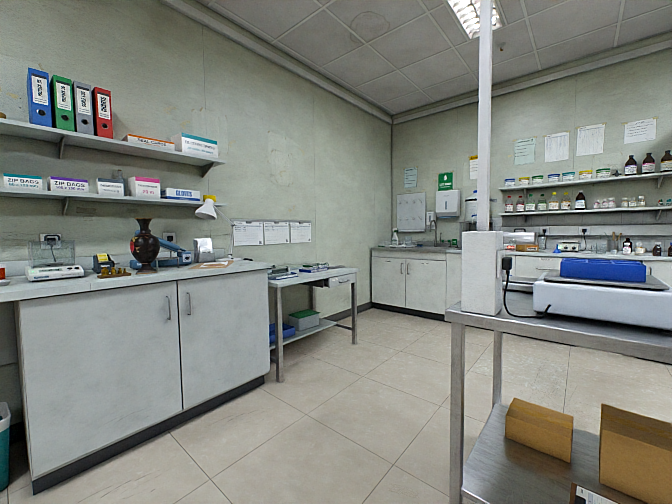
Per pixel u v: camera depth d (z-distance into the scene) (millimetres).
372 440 1546
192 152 2029
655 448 914
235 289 1858
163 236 2083
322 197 3351
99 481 1309
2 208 1507
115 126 1859
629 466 957
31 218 1587
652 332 734
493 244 876
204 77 2282
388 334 3120
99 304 1334
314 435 1589
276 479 1309
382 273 3991
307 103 3129
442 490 1243
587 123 3022
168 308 1558
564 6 2321
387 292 3955
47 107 1457
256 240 2681
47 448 1215
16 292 1122
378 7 2310
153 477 1328
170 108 2102
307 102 3128
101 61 1796
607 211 2913
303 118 3091
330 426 1661
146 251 1546
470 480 1030
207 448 1503
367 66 3139
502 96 3505
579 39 2730
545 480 1026
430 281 3553
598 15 2424
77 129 1546
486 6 884
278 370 2142
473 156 3749
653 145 2730
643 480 936
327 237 3436
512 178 3484
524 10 2355
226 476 1329
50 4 1619
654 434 966
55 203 1658
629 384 2062
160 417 1543
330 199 3458
